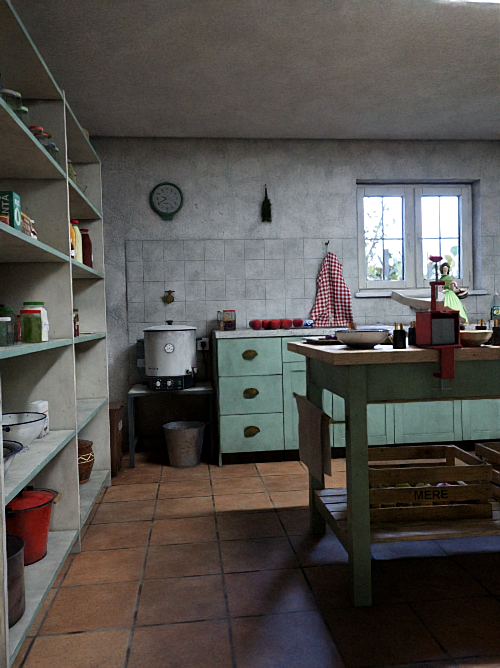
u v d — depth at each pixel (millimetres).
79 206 2753
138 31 2495
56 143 2213
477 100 3422
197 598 1869
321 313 4012
